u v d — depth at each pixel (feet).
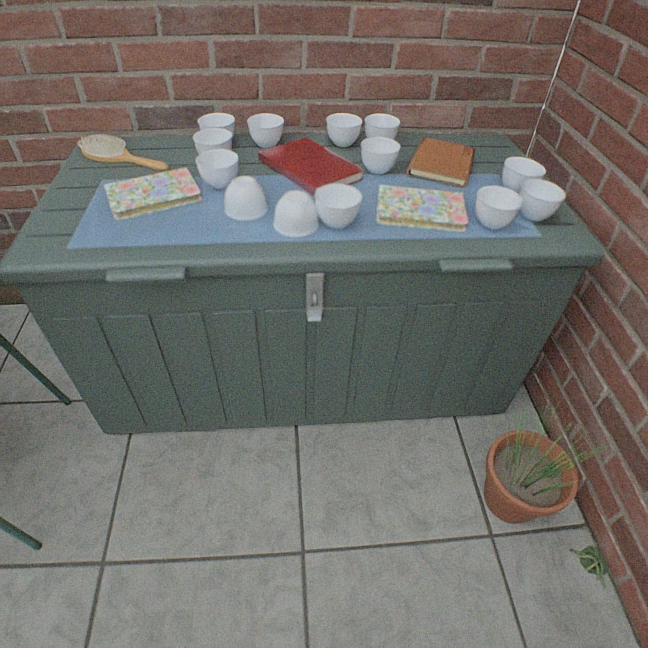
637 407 3.043
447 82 3.806
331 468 3.901
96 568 3.270
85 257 2.649
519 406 4.396
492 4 3.397
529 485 3.234
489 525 3.597
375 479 3.843
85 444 3.968
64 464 3.829
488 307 3.163
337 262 2.734
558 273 2.999
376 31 3.476
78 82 3.556
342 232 2.891
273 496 3.710
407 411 4.055
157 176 3.190
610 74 3.135
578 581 3.301
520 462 3.480
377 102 3.892
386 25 3.450
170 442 4.015
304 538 3.493
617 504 3.258
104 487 3.706
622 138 3.071
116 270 2.600
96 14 3.221
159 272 2.598
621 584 3.200
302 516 3.612
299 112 3.898
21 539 3.176
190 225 2.897
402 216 2.918
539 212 2.955
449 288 3.018
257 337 3.209
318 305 2.961
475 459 3.994
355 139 3.689
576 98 3.546
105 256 2.661
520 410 4.364
